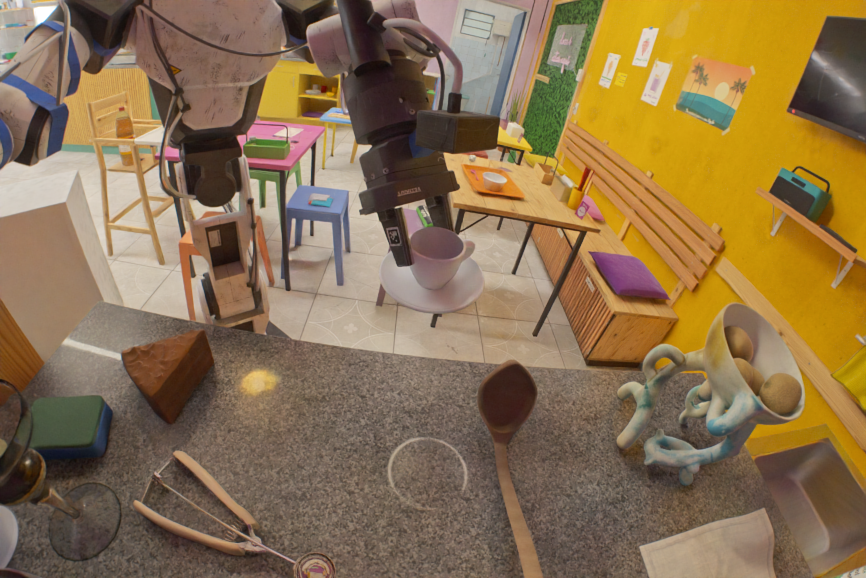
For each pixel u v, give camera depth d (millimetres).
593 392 505
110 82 2410
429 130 293
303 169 3243
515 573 285
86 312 1120
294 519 289
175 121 536
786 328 1051
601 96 2745
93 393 314
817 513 541
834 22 765
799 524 524
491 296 2232
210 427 339
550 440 425
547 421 450
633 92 2279
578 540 319
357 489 331
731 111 1403
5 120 236
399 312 1949
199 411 349
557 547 311
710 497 372
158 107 526
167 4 399
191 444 316
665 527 336
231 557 241
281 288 1893
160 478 261
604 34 2704
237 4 472
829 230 851
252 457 328
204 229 743
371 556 278
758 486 387
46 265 922
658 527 336
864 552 351
